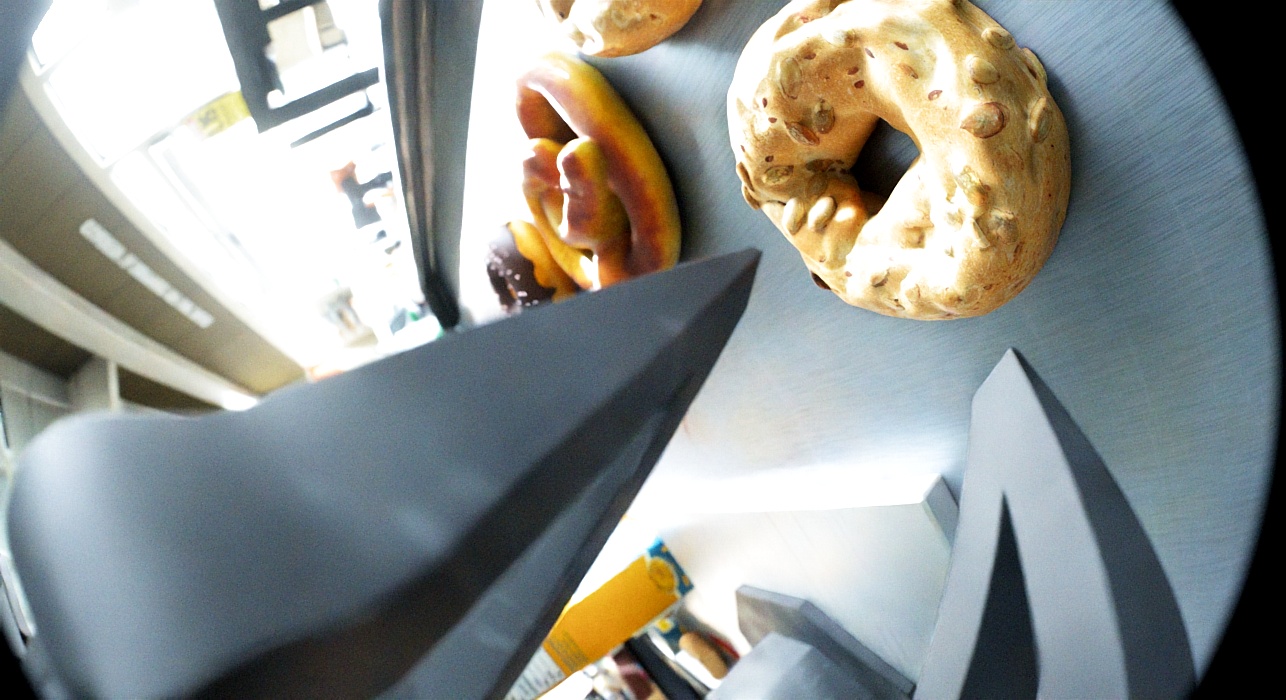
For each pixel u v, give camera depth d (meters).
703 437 0.311
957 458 0.147
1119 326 0.080
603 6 0.130
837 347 0.174
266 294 7.094
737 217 0.183
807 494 0.230
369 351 11.207
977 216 0.079
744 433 0.265
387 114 0.427
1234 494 0.052
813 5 0.086
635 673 1.790
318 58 4.039
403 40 0.330
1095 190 0.072
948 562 0.150
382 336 8.515
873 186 0.127
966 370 0.130
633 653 1.843
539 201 0.268
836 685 0.248
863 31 0.078
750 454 0.271
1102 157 0.067
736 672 0.297
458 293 0.859
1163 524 0.078
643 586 0.470
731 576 0.356
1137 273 0.071
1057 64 0.065
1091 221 0.077
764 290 0.193
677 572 0.483
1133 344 0.078
